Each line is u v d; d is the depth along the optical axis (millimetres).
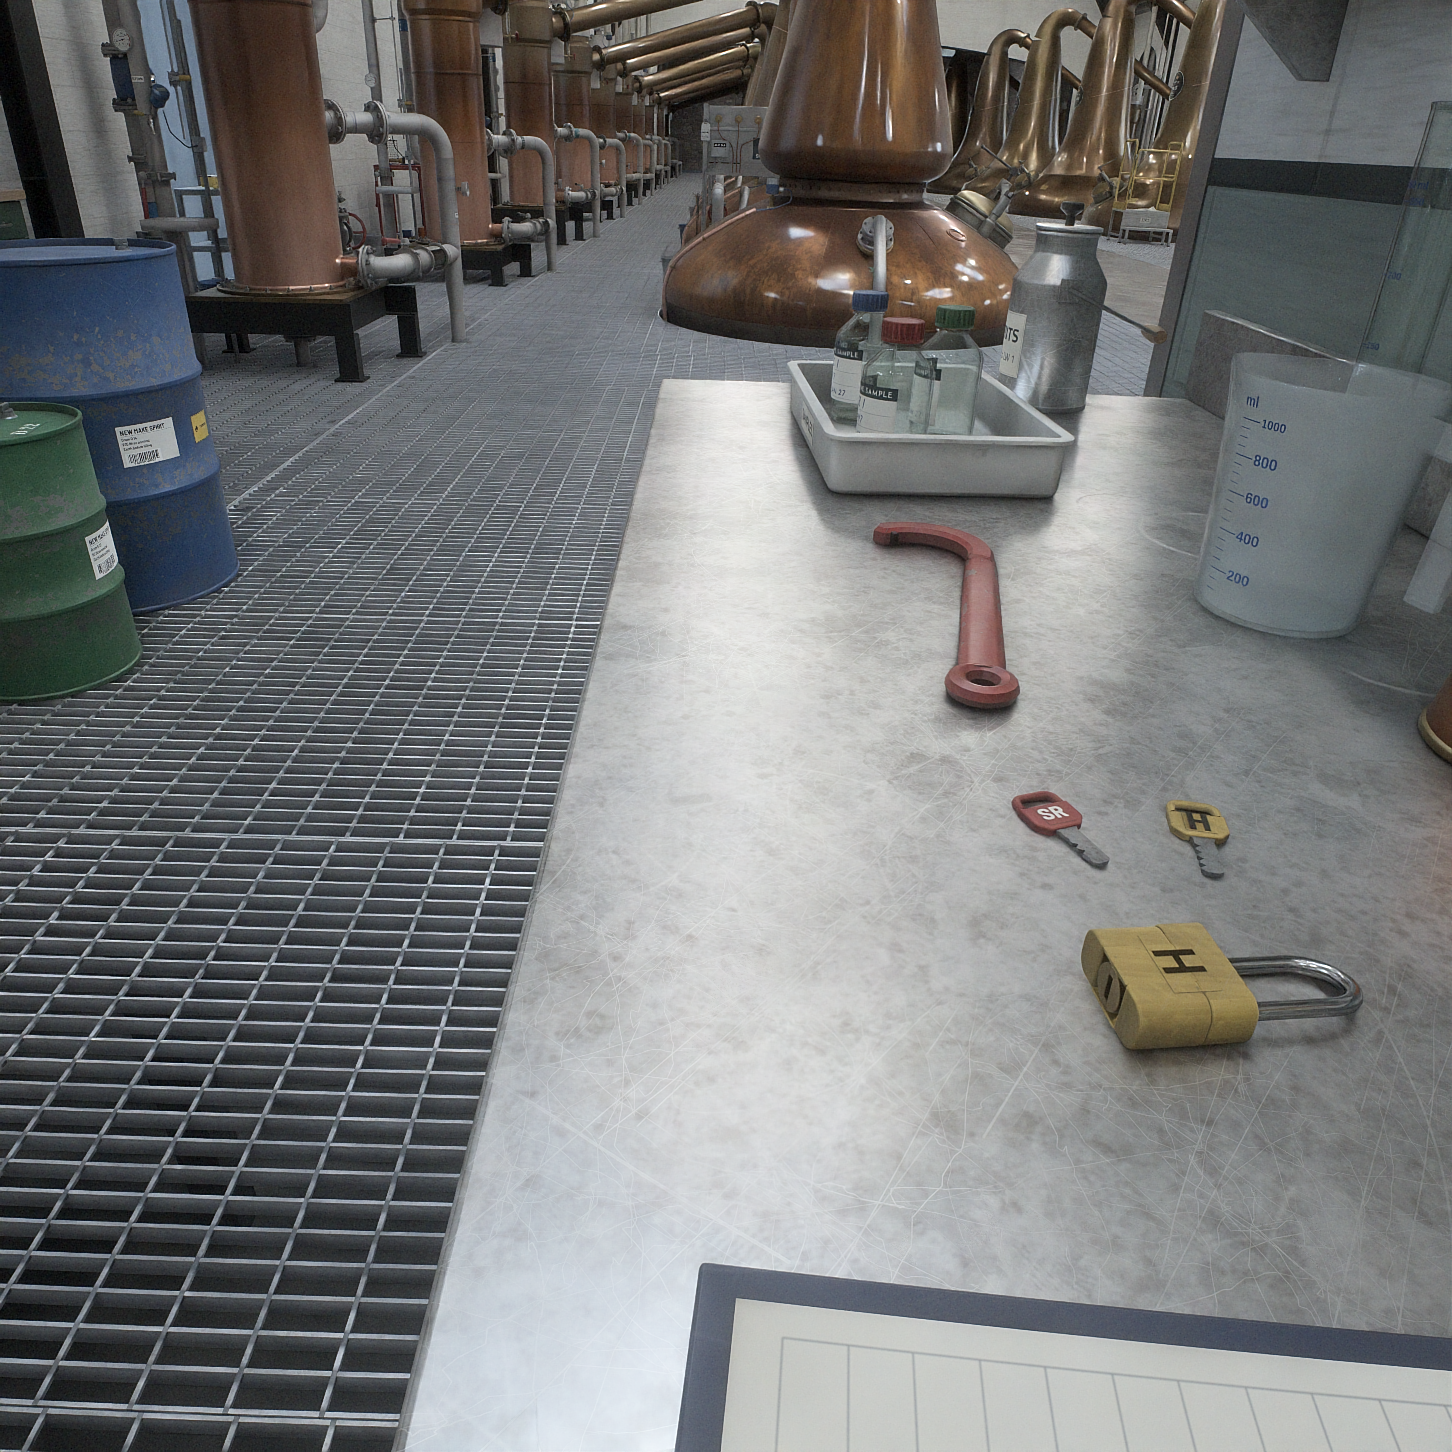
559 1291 253
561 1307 249
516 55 11407
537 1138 291
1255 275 1104
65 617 2275
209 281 6749
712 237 7146
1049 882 401
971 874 404
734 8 31261
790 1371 232
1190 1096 312
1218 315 1139
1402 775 480
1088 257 1062
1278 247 1058
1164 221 15814
